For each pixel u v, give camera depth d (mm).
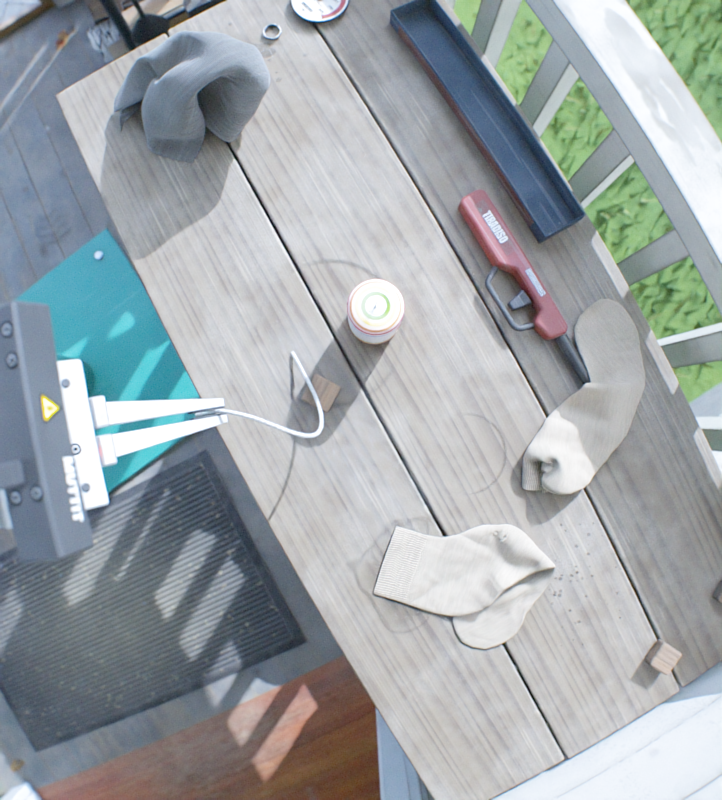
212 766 1359
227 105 566
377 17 626
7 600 1365
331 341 613
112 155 619
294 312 614
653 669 602
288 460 609
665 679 601
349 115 621
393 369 612
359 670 601
